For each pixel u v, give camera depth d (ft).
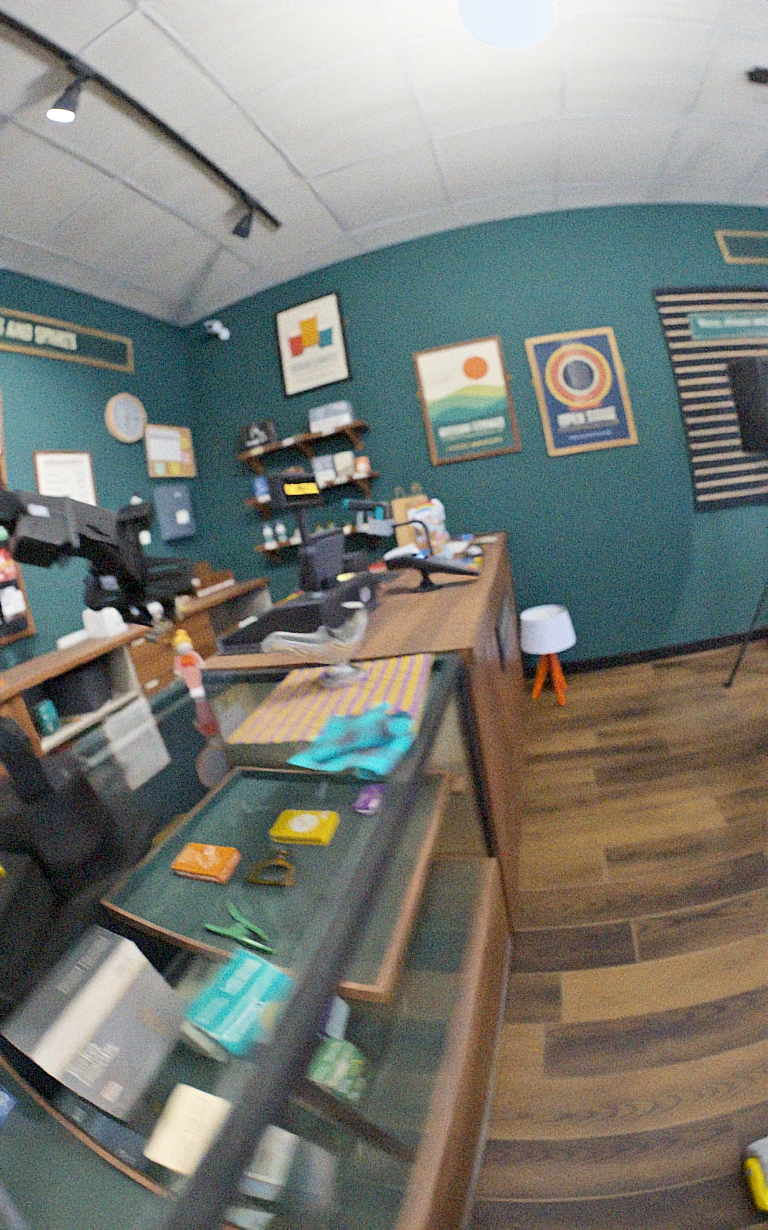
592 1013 2.161
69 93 1.677
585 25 2.418
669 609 8.125
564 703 7.608
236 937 1.367
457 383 8.135
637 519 7.966
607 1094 1.396
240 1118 0.287
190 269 6.783
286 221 6.243
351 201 6.103
